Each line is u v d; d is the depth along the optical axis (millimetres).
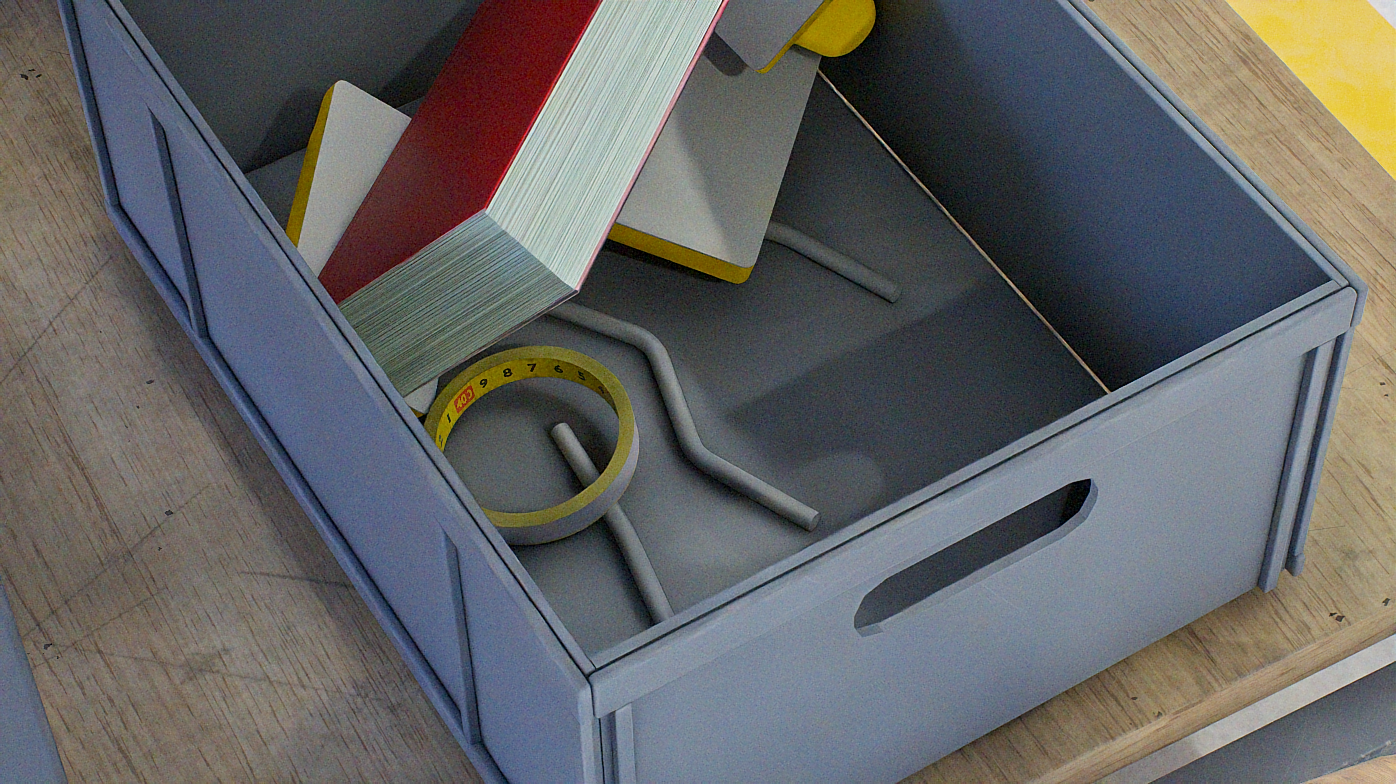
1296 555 1121
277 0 1208
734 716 980
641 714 947
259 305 1092
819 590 944
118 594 1142
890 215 1240
